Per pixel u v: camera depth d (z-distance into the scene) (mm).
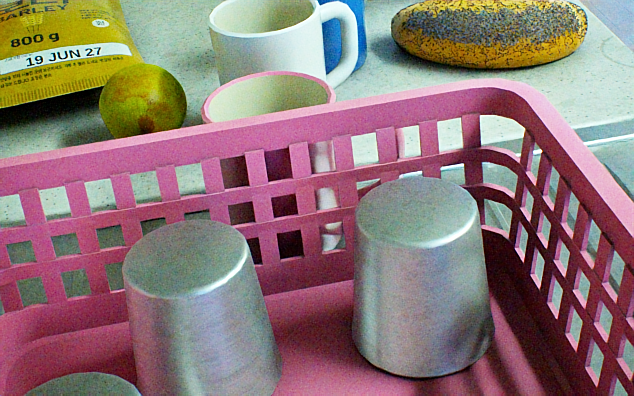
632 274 368
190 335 409
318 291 507
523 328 468
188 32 814
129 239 482
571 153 419
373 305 439
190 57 771
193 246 428
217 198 481
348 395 442
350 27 650
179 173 622
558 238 436
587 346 413
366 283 438
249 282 421
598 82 670
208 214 584
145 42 805
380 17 802
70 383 361
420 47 711
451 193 443
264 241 494
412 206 438
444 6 704
